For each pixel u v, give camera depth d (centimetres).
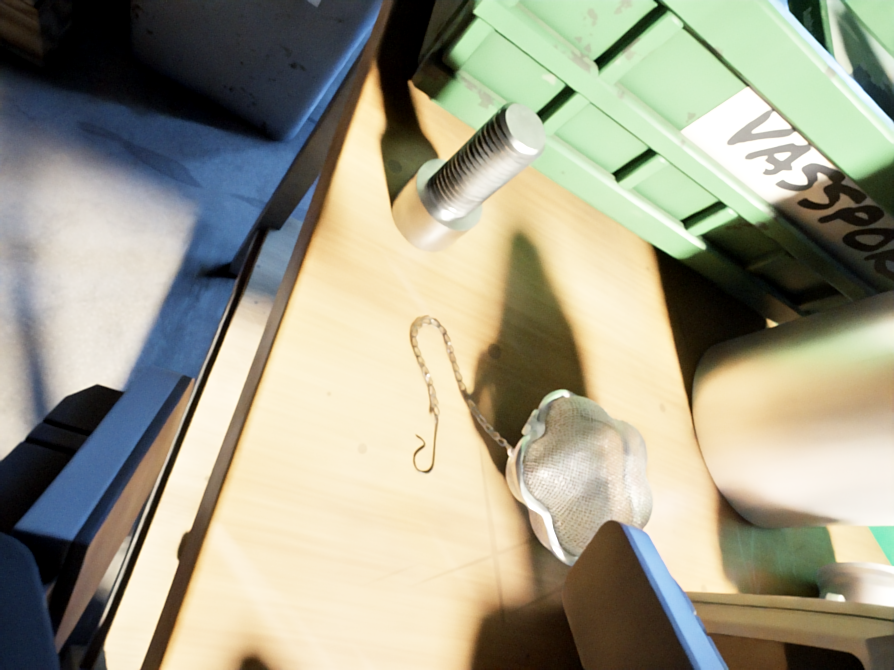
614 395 26.7
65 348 80.0
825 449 24.3
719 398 28.4
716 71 21.4
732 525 28.6
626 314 29.0
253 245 80.5
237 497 16.5
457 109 24.0
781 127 23.0
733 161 24.9
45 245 82.3
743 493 27.9
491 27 20.6
